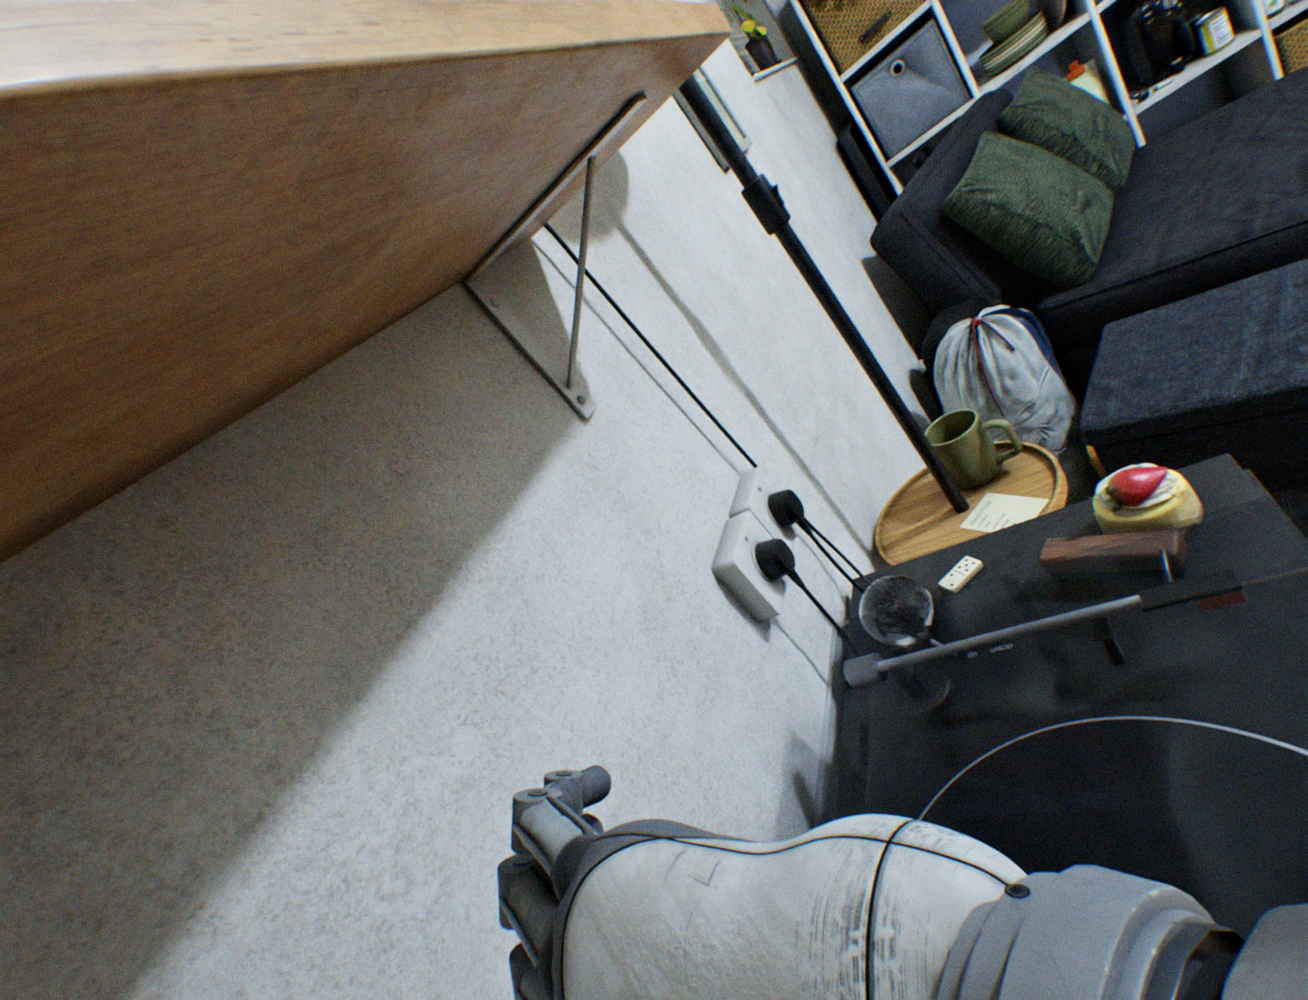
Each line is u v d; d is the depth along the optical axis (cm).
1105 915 8.8
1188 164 161.9
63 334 13.2
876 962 10.5
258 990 24.2
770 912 11.9
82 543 25.2
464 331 46.3
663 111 99.0
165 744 24.8
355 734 30.2
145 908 22.7
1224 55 193.4
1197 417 103.6
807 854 12.3
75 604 24.4
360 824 28.9
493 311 48.8
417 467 38.7
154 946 22.5
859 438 111.7
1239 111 164.7
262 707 27.7
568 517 47.3
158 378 19.0
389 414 38.6
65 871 21.6
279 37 11.5
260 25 11.2
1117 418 111.8
